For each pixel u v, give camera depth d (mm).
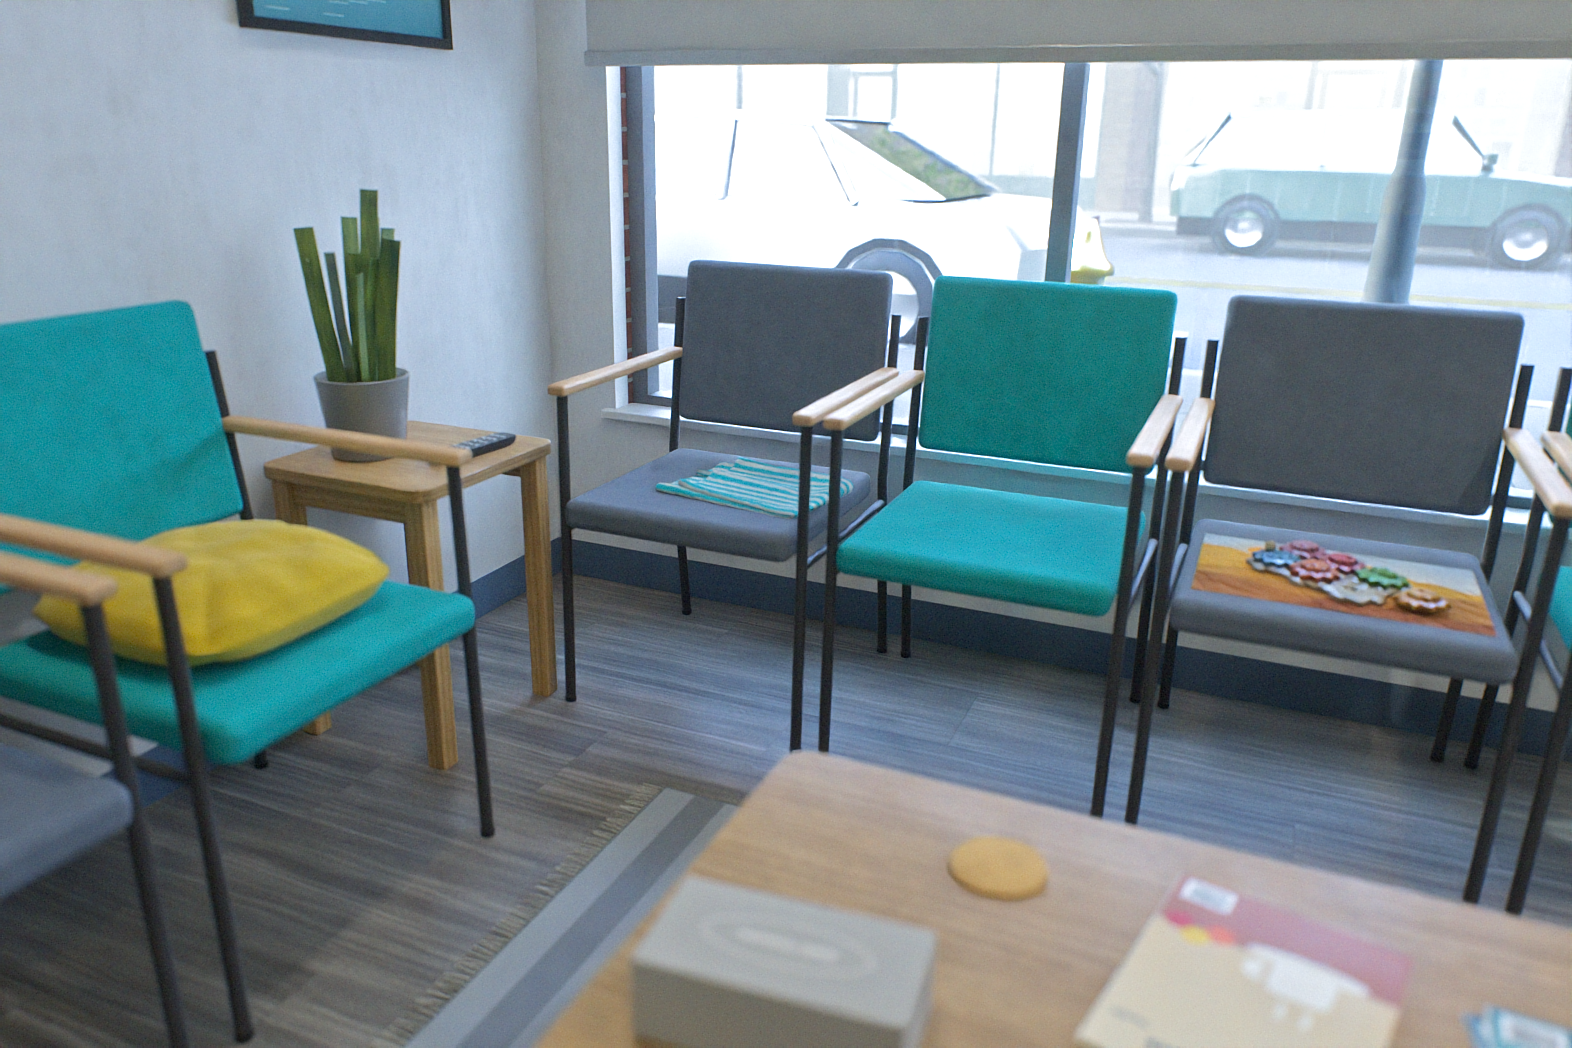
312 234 2054
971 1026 938
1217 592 1842
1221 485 2202
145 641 1469
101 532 1702
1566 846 1973
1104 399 2249
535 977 1616
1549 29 1905
